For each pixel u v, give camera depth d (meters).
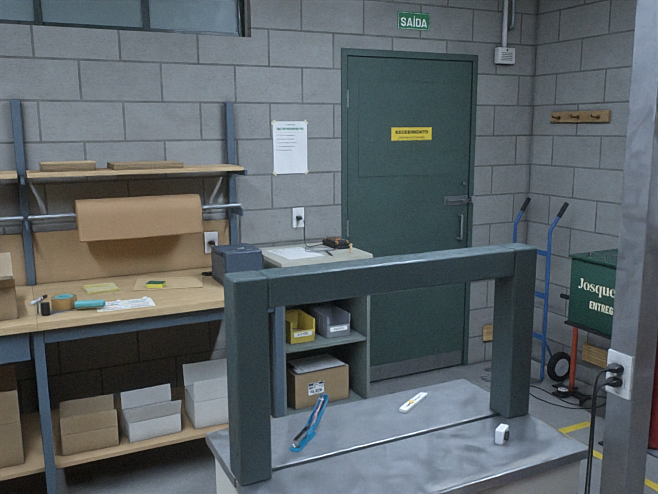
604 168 3.988
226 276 1.552
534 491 1.720
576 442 1.807
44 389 2.692
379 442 1.818
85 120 3.261
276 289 1.546
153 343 3.597
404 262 1.696
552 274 4.455
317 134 3.824
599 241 4.070
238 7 3.608
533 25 4.384
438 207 4.290
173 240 3.521
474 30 4.185
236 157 3.632
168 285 3.195
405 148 4.104
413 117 4.093
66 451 2.881
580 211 4.187
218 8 3.578
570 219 4.268
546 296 4.196
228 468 1.682
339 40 3.789
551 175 4.386
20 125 3.092
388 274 1.678
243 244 3.369
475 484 1.609
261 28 3.576
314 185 3.868
